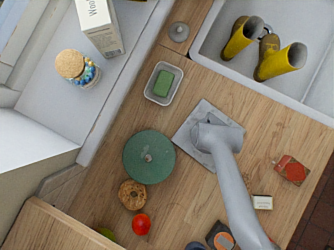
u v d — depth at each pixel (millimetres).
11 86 509
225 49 910
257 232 332
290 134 694
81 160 531
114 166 723
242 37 723
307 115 705
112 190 718
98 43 442
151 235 700
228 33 981
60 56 434
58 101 545
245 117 707
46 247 354
